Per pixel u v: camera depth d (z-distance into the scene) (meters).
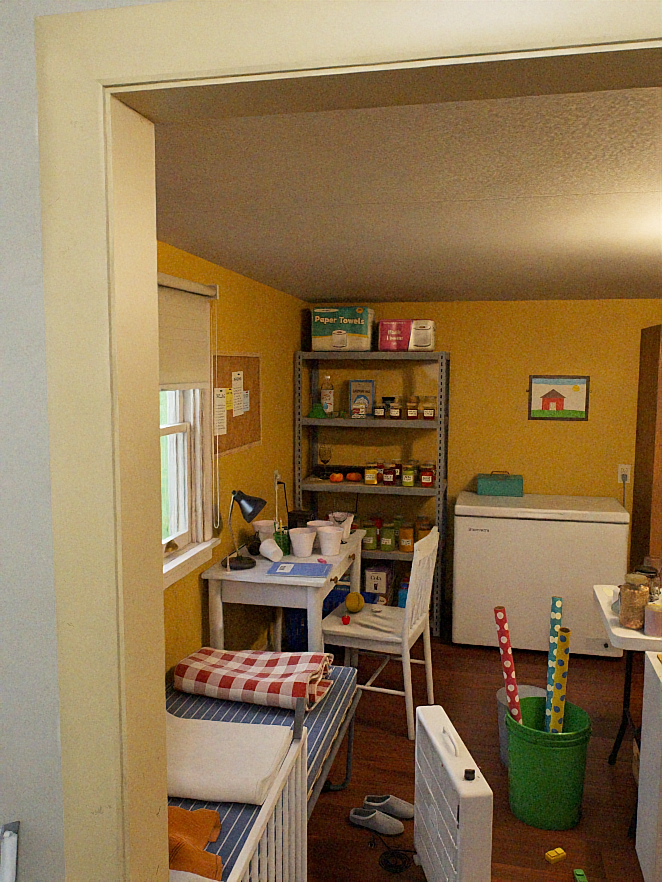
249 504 3.222
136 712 0.956
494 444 4.723
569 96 1.321
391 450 4.875
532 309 4.589
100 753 0.931
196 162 1.744
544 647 4.173
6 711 0.969
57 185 0.860
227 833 1.918
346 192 2.008
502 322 4.636
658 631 2.467
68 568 0.908
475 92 0.844
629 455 4.549
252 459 3.838
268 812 1.471
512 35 0.742
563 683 2.526
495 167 1.761
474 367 4.702
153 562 0.991
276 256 3.054
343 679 2.859
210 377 3.204
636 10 0.713
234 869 1.302
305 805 1.826
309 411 4.962
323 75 0.796
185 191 2.014
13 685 0.963
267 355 4.036
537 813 2.633
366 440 4.905
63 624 0.918
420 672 3.975
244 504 3.229
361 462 4.928
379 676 3.921
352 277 3.649
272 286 4.029
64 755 0.937
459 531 4.213
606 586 3.041
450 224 2.402
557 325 4.566
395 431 4.856
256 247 2.852
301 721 1.751
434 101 0.873
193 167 1.785
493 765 3.055
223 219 2.360
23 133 0.881
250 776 2.119
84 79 0.846
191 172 1.829
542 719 2.862
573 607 4.115
